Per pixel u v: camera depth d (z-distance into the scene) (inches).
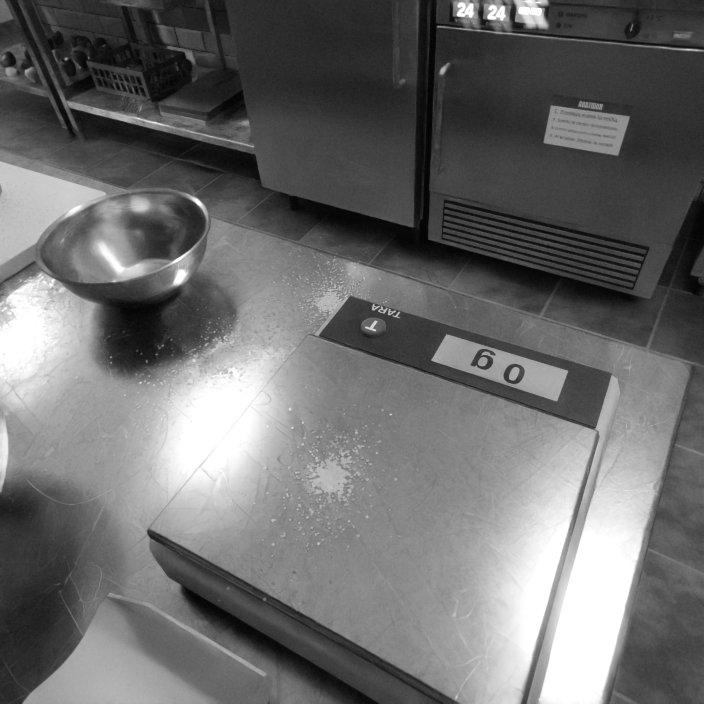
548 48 56.62
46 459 19.23
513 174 67.05
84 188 30.83
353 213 94.49
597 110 57.88
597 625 14.45
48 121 129.42
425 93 68.52
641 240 64.68
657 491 16.93
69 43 138.05
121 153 115.91
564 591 13.00
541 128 61.93
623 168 60.19
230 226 28.72
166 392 21.01
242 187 103.10
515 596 12.16
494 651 11.44
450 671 11.24
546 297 76.44
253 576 12.84
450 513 13.59
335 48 67.88
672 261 79.91
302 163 82.41
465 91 63.70
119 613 14.80
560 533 13.07
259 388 20.84
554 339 21.59
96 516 17.57
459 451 14.80
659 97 54.42
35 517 17.71
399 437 15.24
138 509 17.64
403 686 11.69
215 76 112.22
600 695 13.40
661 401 19.21
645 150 57.98
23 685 14.41
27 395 21.38
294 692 13.83
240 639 14.76
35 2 140.04
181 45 124.14
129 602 14.49
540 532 13.12
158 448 19.23
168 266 21.83
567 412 16.06
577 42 55.01
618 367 20.39
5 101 139.36
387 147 72.92
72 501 18.01
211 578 13.56
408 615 12.02
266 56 73.82
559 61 56.85
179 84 115.34
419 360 17.87
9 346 23.39
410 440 15.15
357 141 74.79
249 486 14.49
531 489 13.90
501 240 74.38
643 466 17.52
